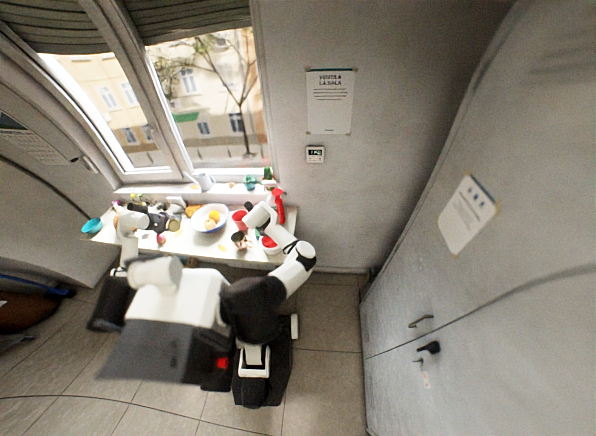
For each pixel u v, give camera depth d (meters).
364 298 1.428
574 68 0.245
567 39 0.255
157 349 0.337
